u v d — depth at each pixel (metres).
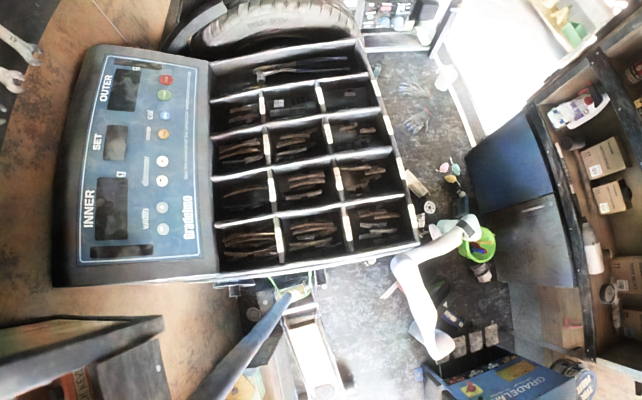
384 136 0.516
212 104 0.541
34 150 0.298
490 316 1.161
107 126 0.375
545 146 0.756
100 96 0.375
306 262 0.443
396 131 1.419
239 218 0.468
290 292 0.974
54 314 0.290
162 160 0.424
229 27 0.543
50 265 0.307
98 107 0.370
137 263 0.357
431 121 1.428
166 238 0.397
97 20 0.436
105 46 0.397
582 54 0.504
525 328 1.029
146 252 0.371
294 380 1.145
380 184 0.519
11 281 0.230
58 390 0.209
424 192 1.260
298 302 1.132
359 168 0.506
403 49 1.509
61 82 0.353
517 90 2.087
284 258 0.451
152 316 0.284
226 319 1.047
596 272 0.582
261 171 0.493
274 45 0.767
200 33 0.583
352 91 0.561
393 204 0.508
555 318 0.829
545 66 2.160
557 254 0.755
